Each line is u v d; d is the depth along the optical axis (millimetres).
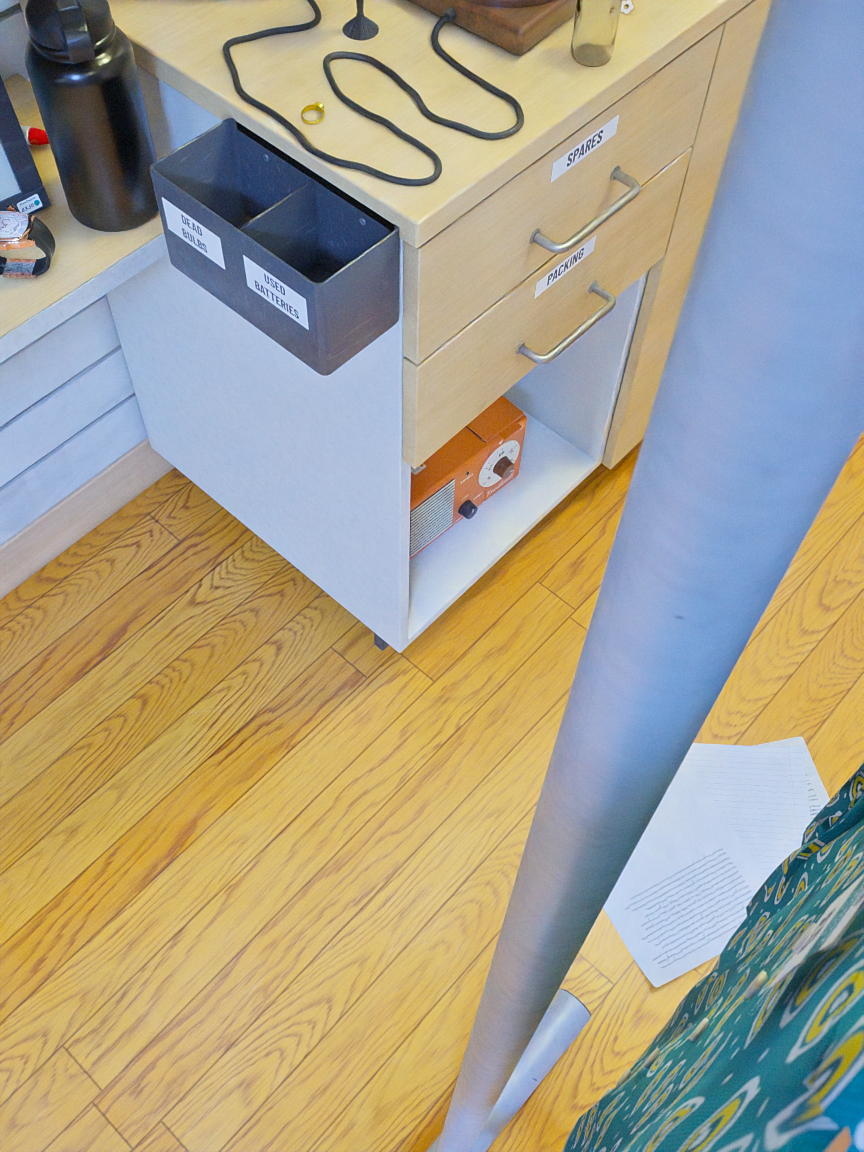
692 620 207
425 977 1444
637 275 1369
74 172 1025
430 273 994
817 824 690
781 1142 150
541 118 1003
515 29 1024
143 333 1499
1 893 1486
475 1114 811
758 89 130
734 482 172
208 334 1358
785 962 338
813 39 118
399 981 1441
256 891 1496
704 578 195
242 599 1730
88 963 1442
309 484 1436
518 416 1618
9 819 1539
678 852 1537
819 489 177
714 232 149
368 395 1178
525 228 1078
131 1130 1343
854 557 1800
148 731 1612
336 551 1517
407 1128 1352
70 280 1049
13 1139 1335
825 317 142
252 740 1609
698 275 157
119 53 958
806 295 140
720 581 194
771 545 186
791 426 159
